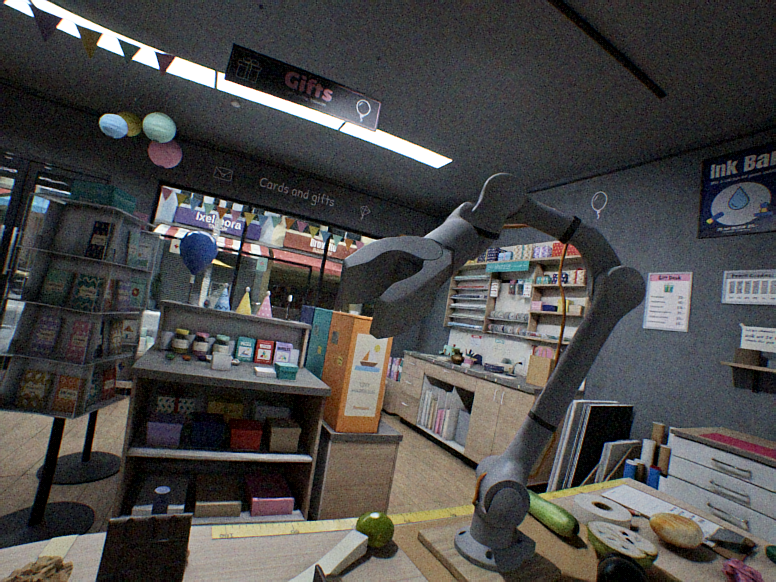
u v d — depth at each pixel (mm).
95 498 1768
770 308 2059
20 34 2681
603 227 3195
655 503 803
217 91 3076
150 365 1535
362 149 3934
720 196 2372
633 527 679
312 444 1887
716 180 2408
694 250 2474
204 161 4260
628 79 2115
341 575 440
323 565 432
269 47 2412
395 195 5290
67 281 1438
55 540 404
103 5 2212
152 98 3317
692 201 2533
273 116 3442
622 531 574
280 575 419
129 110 3628
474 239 517
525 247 3745
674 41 1796
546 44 1988
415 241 453
